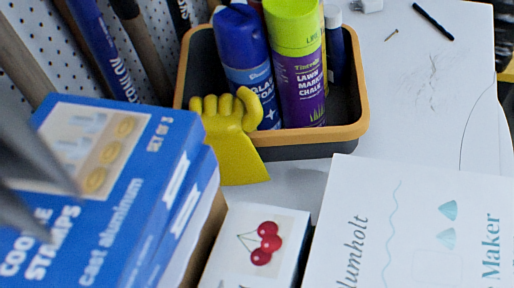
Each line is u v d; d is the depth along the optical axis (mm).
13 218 205
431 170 594
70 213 392
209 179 497
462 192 580
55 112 446
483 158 815
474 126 854
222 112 654
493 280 520
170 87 992
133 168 422
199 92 786
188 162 459
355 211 549
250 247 511
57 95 457
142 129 446
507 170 812
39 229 225
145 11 968
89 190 405
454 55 955
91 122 444
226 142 657
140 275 397
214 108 655
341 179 571
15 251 369
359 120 716
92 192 405
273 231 524
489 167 806
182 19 983
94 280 364
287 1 620
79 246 377
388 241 532
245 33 617
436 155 808
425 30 988
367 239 530
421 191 575
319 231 530
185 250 454
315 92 724
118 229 389
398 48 947
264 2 613
